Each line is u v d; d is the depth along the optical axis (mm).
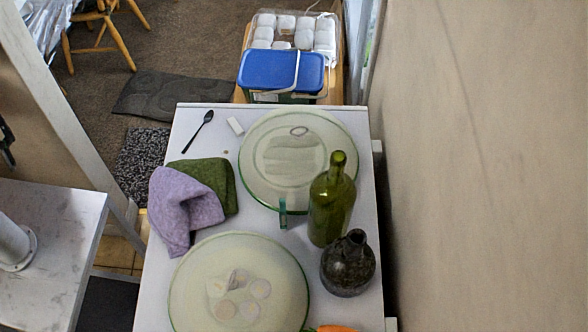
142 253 1324
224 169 1075
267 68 1443
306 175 1097
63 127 1315
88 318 1432
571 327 315
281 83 1403
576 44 337
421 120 845
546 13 386
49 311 864
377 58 1352
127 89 2414
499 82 498
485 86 540
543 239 382
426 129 809
